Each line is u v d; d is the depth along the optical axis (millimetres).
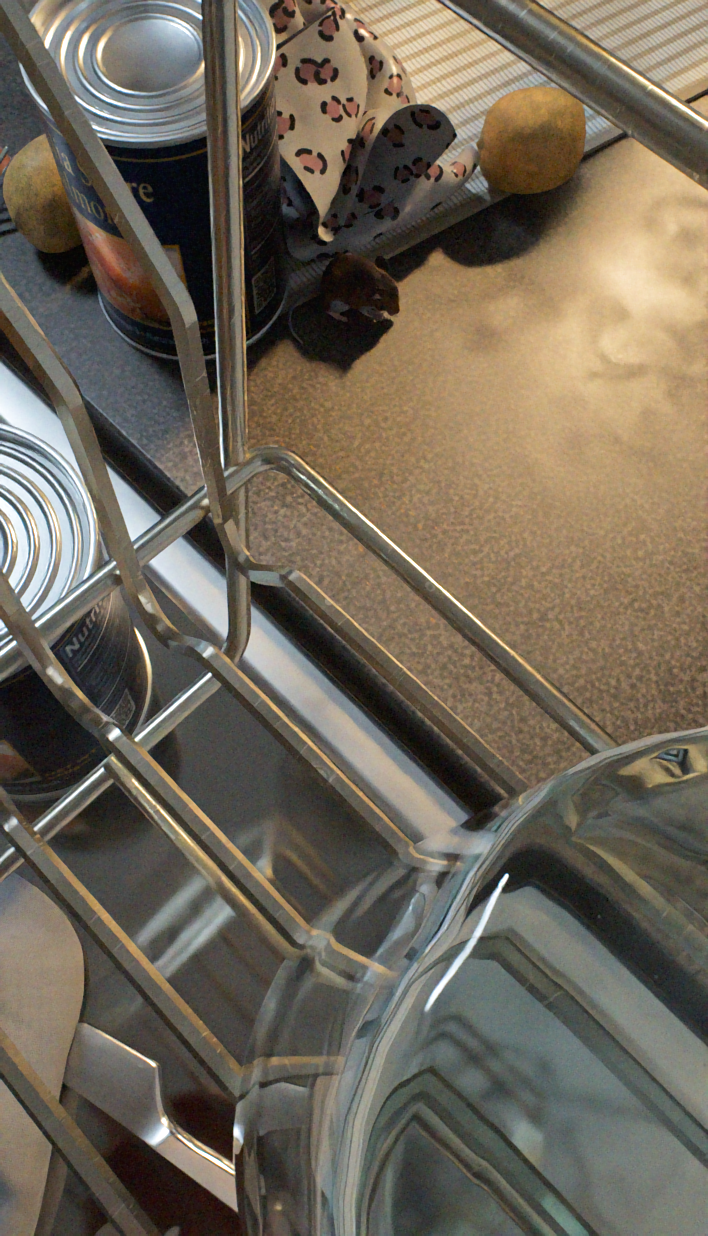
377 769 364
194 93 316
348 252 433
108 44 324
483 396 419
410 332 431
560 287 447
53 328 419
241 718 373
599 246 458
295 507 391
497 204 465
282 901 141
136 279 370
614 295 447
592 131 485
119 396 407
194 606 386
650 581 388
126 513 401
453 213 456
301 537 386
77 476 275
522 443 410
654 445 414
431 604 165
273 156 350
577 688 367
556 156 432
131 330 408
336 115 389
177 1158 305
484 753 151
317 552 383
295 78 384
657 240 462
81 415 117
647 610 382
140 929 340
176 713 199
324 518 390
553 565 388
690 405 424
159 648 382
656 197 474
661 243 462
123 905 343
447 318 435
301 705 372
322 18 379
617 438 414
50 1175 309
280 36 411
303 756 150
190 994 332
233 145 135
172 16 328
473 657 369
